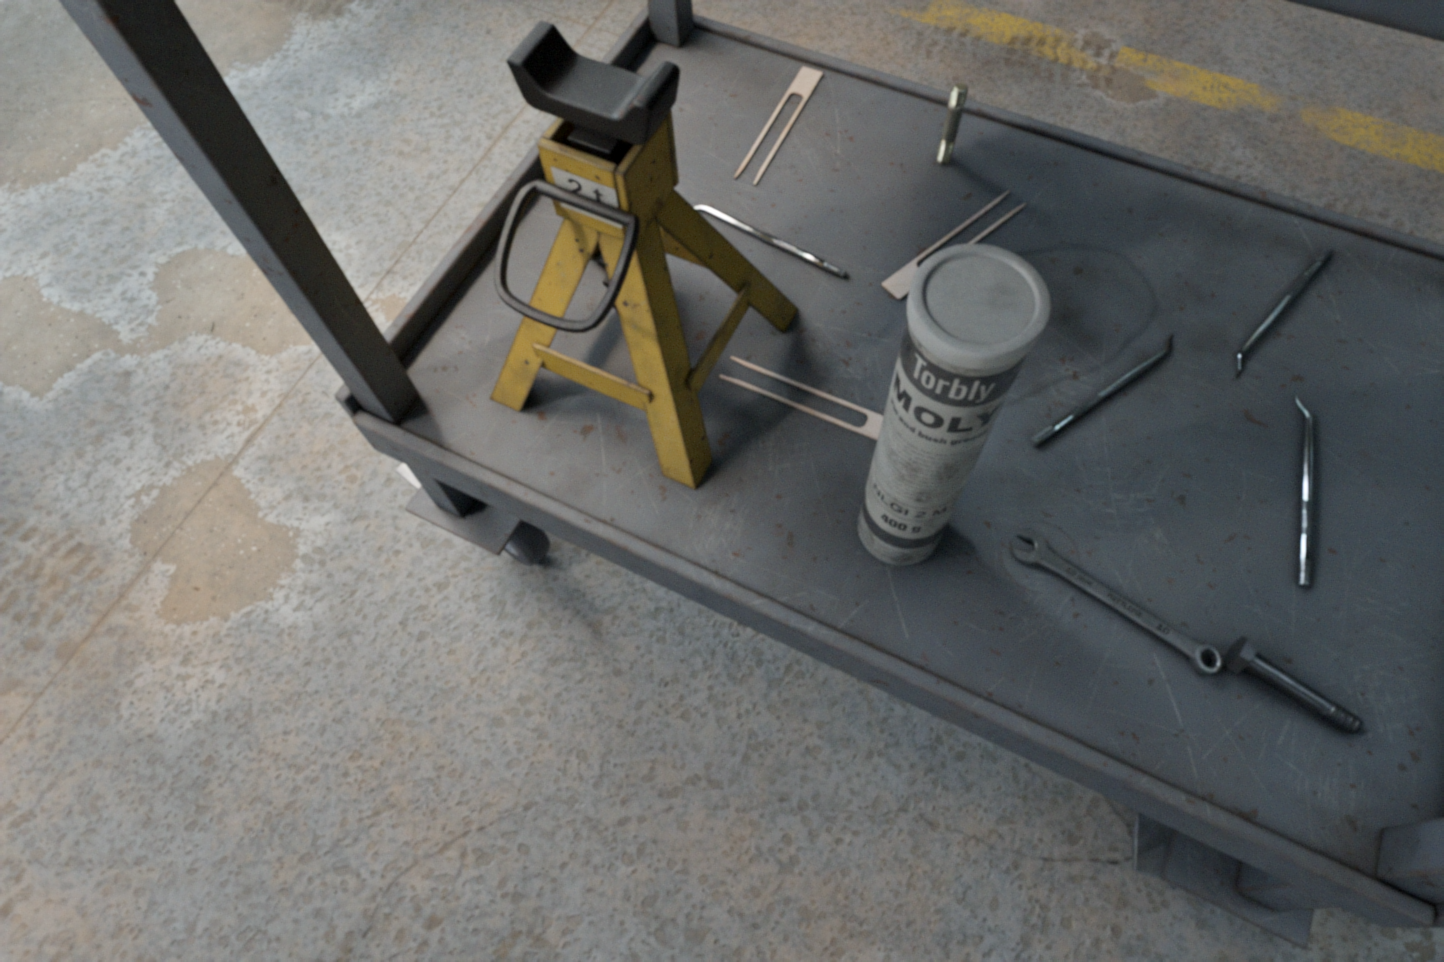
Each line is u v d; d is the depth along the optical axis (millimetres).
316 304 536
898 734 841
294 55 1290
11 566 947
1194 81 1208
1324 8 152
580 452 644
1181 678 559
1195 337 671
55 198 1180
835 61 807
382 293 1092
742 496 625
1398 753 535
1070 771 556
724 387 665
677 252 663
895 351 674
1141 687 558
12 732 869
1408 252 700
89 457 1003
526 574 925
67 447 1010
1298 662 561
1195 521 606
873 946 764
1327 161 1138
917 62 1242
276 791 837
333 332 559
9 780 849
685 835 808
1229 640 569
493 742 850
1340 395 645
